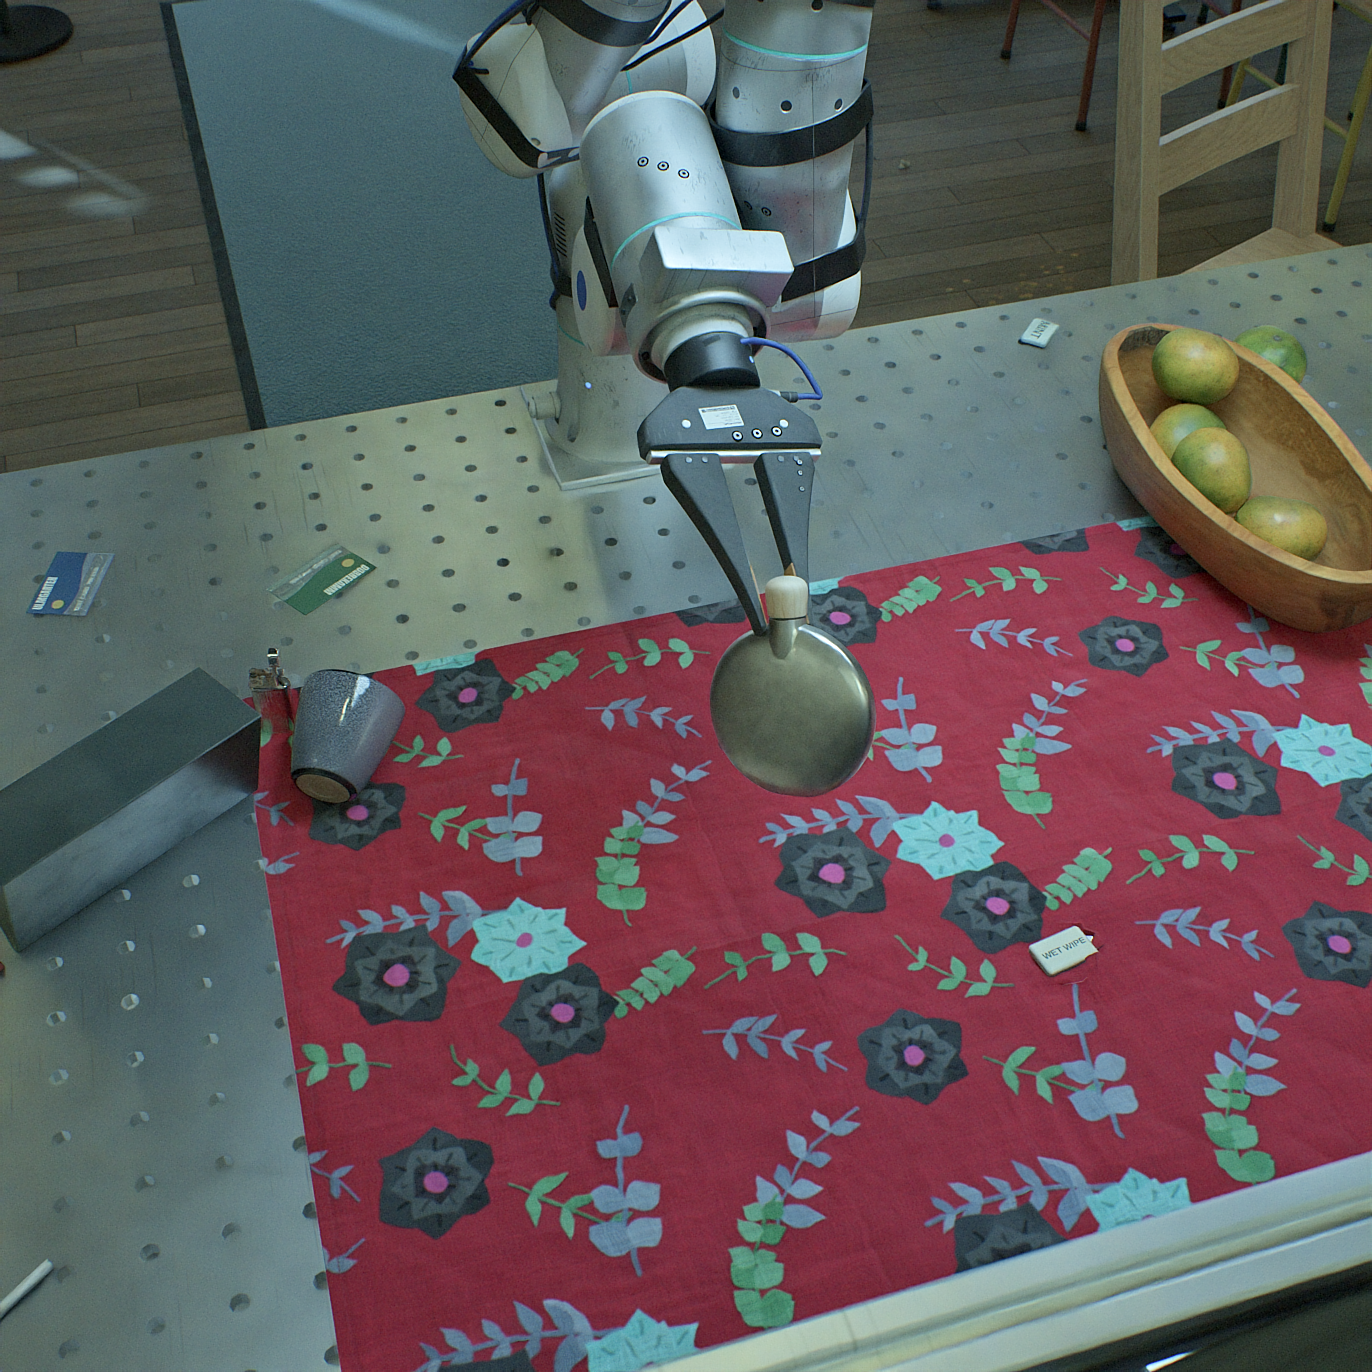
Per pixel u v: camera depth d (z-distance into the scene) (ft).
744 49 3.821
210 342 10.895
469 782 4.431
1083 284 11.385
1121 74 7.696
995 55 13.978
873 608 4.922
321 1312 3.397
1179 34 14.274
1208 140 8.211
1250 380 5.206
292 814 4.352
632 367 5.185
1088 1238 1.572
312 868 4.223
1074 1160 3.635
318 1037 3.862
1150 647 4.800
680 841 4.284
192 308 11.190
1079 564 5.063
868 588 4.986
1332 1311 1.547
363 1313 3.392
